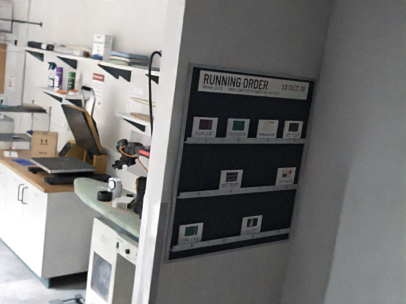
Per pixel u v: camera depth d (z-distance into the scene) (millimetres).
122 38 4166
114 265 3190
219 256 2517
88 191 3497
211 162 2329
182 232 2302
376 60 2437
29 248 4067
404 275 2341
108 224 3280
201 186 2323
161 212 2229
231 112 2339
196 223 2349
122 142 3023
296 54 2545
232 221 2498
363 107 2493
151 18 3851
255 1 2304
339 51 2594
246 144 2443
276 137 2564
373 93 2451
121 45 4178
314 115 2716
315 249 2720
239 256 2607
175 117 2168
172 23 2138
